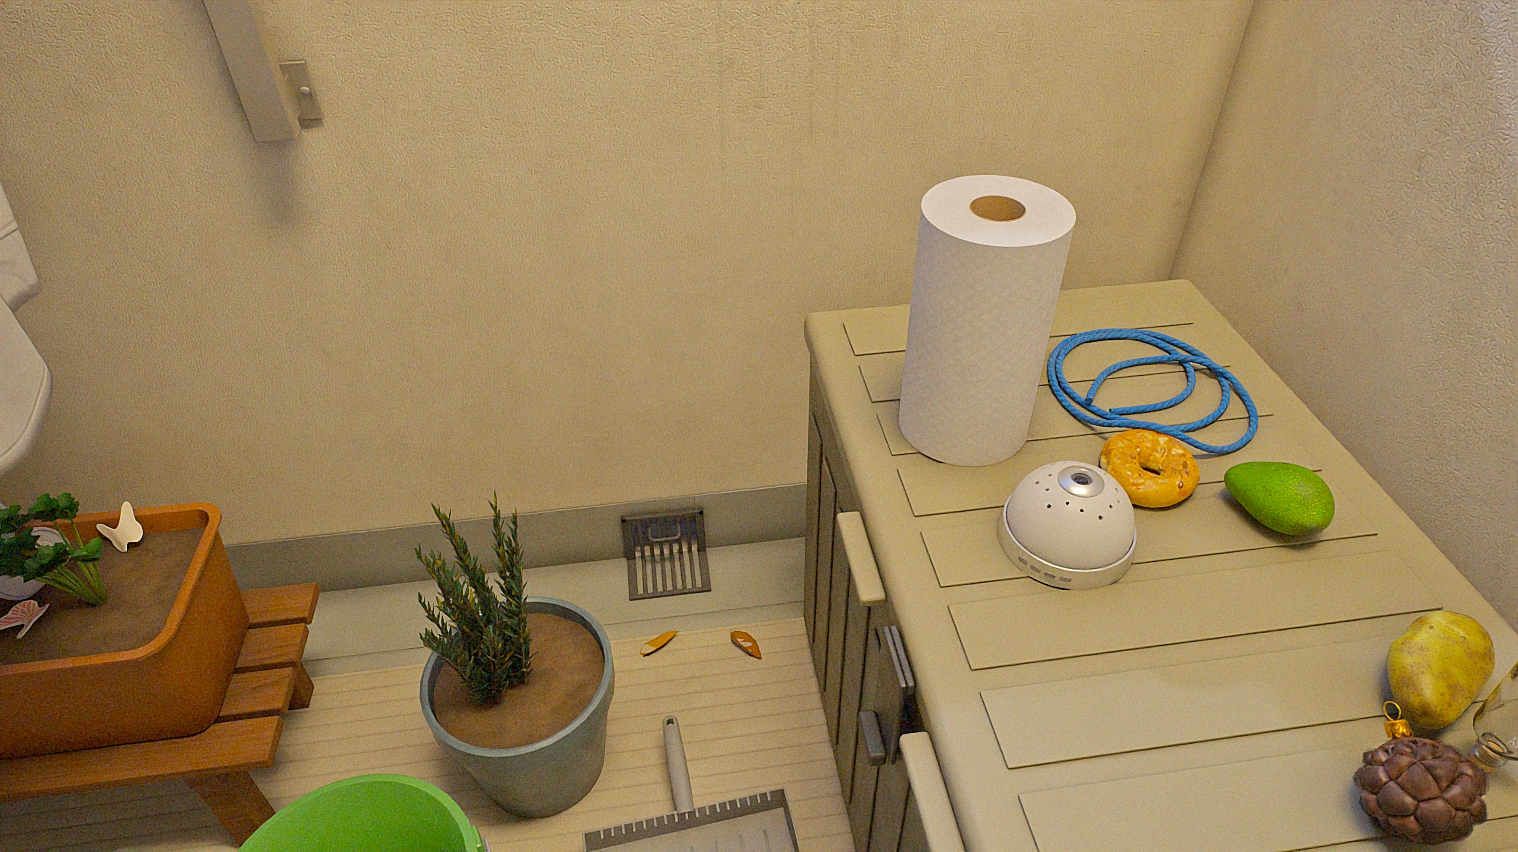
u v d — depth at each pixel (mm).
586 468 1409
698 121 1092
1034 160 1186
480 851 914
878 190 1182
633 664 1382
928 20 1055
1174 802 622
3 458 731
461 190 1104
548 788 1140
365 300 1178
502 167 1094
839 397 958
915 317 822
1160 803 622
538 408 1324
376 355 1231
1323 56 994
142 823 1206
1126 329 1029
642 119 1081
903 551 797
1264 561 784
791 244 1214
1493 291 821
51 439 1243
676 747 1213
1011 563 782
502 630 1089
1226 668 701
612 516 1476
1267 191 1104
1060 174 1204
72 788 1028
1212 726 665
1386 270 938
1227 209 1184
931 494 845
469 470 1379
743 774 1248
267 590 1230
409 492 1389
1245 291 1164
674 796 1171
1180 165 1221
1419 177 887
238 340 1188
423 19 980
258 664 1143
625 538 1498
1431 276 884
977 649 717
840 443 928
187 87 990
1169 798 624
